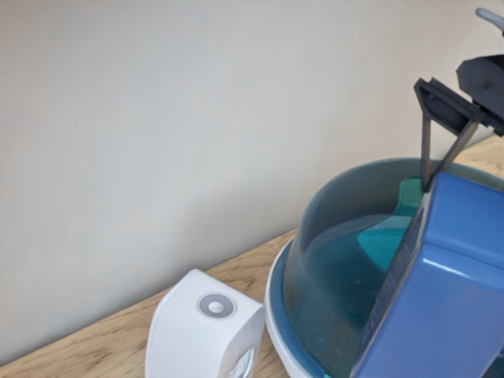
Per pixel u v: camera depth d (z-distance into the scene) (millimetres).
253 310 864
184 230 1017
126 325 980
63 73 801
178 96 900
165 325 857
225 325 847
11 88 777
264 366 964
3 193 834
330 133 1083
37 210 870
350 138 1113
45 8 755
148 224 976
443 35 1114
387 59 1072
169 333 858
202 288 875
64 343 955
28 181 844
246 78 945
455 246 561
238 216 1062
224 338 840
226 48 904
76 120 839
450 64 1157
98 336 966
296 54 971
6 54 756
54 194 872
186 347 854
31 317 944
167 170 948
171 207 983
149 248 998
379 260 1050
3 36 745
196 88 909
